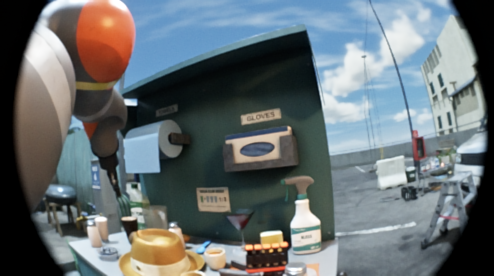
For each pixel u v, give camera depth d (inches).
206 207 32.50
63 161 162.32
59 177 168.18
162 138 30.24
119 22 8.69
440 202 51.73
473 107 246.35
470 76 247.25
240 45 23.67
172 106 37.76
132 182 865.49
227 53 27.33
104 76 10.22
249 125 31.44
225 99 33.54
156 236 20.35
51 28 5.79
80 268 19.44
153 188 37.59
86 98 12.03
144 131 31.25
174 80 35.37
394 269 50.79
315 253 21.59
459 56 273.96
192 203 33.69
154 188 37.48
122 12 8.89
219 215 31.54
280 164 25.62
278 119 29.89
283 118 29.63
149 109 40.32
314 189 26.77
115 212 45.11
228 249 26.51
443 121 447.22
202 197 32.98
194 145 34.77
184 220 33.99
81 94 11.65
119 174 111.50
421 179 180.29
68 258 62.11
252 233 29.15
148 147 30.02
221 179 32.13
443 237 53.11
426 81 532.61
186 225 33.73
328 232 25.05
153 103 40.04
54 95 3.69
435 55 413.63
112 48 8.82
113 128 21.54
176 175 35.60
